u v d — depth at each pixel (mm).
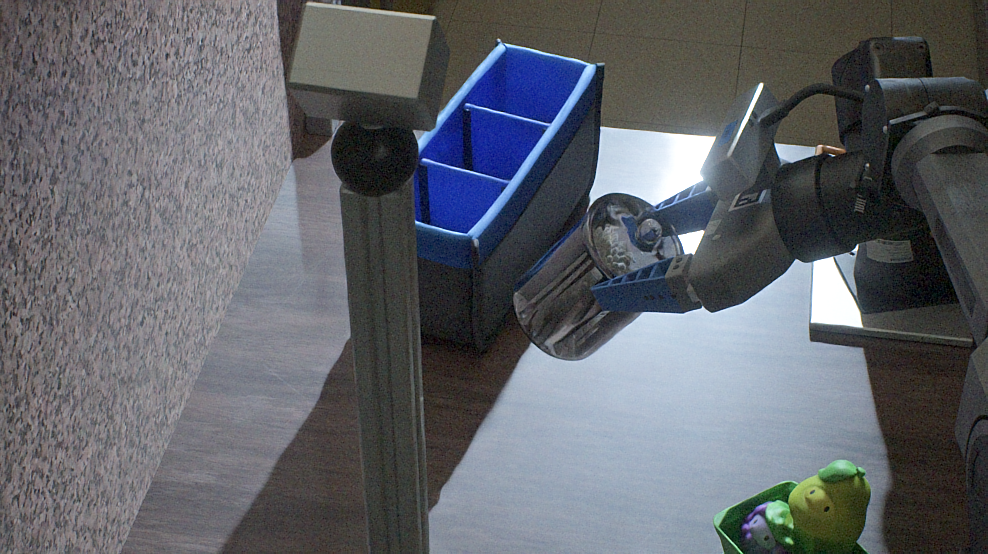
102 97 1082
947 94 898
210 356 1371
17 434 1005
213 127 1322
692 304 1019
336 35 487
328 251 1474
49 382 1045
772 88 3224
